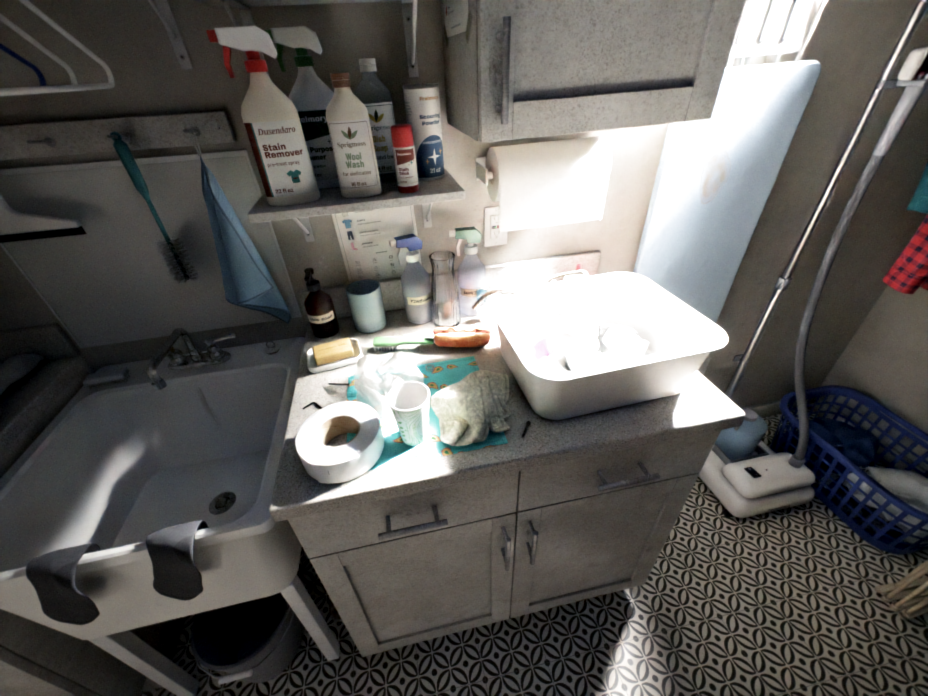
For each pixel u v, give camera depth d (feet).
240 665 3.429
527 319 3.247
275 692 3.897
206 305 3.571
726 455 5.197
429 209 3.214
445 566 3.171
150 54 2.582
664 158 3.339
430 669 3.968
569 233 3.895
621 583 4.037
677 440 2.743
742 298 4.861
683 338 2.793
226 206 3.027
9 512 2.630
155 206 3.053
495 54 2.047
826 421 5.666
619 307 3.365
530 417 2.649
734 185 3.598
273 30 2.447
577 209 3.247
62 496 3.000
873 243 4.764
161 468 3.937
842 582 4.414
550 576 3.670
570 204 3.210
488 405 2.607
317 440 2.356
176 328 3.394
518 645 4.088
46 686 2.928
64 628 2.671
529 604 3.919
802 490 4.883
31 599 2.390
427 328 3.618
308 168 2.560
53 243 3.065
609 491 2.956
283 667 3.984
